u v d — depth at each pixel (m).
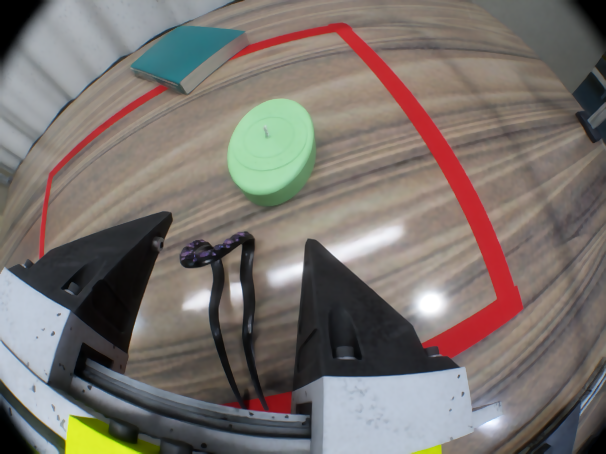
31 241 0.206
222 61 0.231
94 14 0.171
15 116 0.187
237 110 0.209
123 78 0.269
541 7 0.282
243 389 0.146
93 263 0.053
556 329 0.128
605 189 0.152
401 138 0.187
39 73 0.178
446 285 0.154
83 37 0.196
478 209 0.165
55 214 0.209
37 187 0.237
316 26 0.245
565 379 0.109
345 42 0.229
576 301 0.130
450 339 0.143
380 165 0.181
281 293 0.162
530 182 0.167
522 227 0.158
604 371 0.079
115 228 0.071
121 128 0.228
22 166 0.283
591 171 0.162
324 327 0.059
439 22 0.244
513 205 0.163
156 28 0.289
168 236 0.181
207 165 0.195
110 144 0.223
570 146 0.174
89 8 0.151
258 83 0.218
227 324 0.159
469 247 0.159
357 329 0.061
